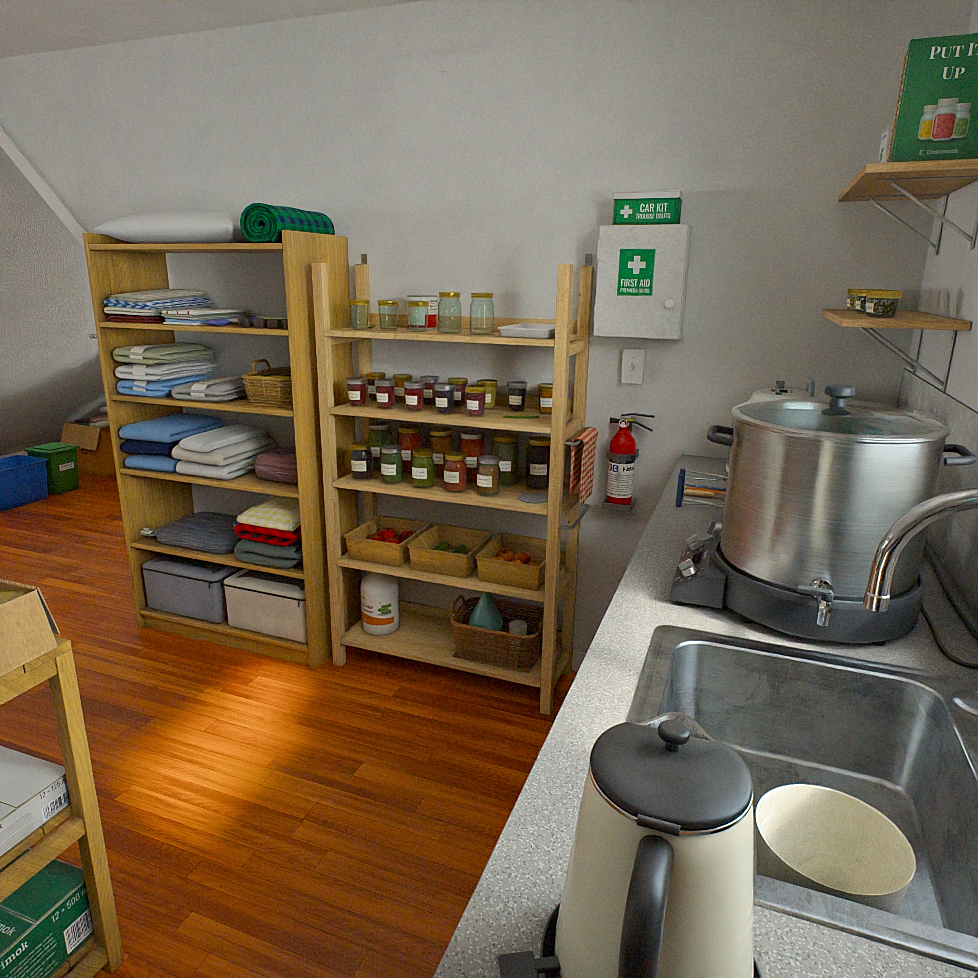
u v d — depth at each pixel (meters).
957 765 0.899
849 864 0.824
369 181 2.532
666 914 0.482
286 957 1.579
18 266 4.032
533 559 2.630
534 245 2.378
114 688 2.593
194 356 2.797
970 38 1.400
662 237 2.110
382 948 1.603
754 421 1.141
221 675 2.685
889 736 1.063
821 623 1.042
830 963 0.607
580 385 2.403
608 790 0.499
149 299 2.612
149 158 2.847
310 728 2.377
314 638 2.703
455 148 2.390
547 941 0.601
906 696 1.042
